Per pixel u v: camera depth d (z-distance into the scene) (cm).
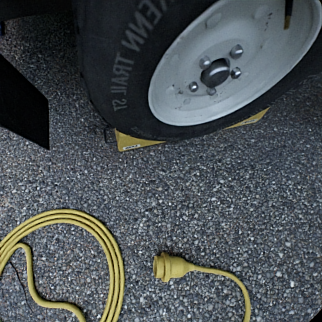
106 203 56.8
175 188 58.3
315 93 70.8
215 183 58.7
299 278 49.1
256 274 49.5
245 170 60.1
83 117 68.3
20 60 78.9
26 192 58.4
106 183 59.1
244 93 45.6
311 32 28.1
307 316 45.8
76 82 74.4
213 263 50.5
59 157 62.6
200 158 61.8
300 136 64.3
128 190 58.2
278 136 64.4
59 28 86.0
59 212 55.0
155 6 17.3
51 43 82.5
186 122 50.5
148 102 35.6
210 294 48.0
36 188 58.8
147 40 20.7
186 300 47.6
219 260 50.8
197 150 62.9
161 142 63.5
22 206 56.8
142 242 52.7
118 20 18.0
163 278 44.9
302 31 29.1
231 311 46.7
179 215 55.3
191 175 59.7
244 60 35.3
